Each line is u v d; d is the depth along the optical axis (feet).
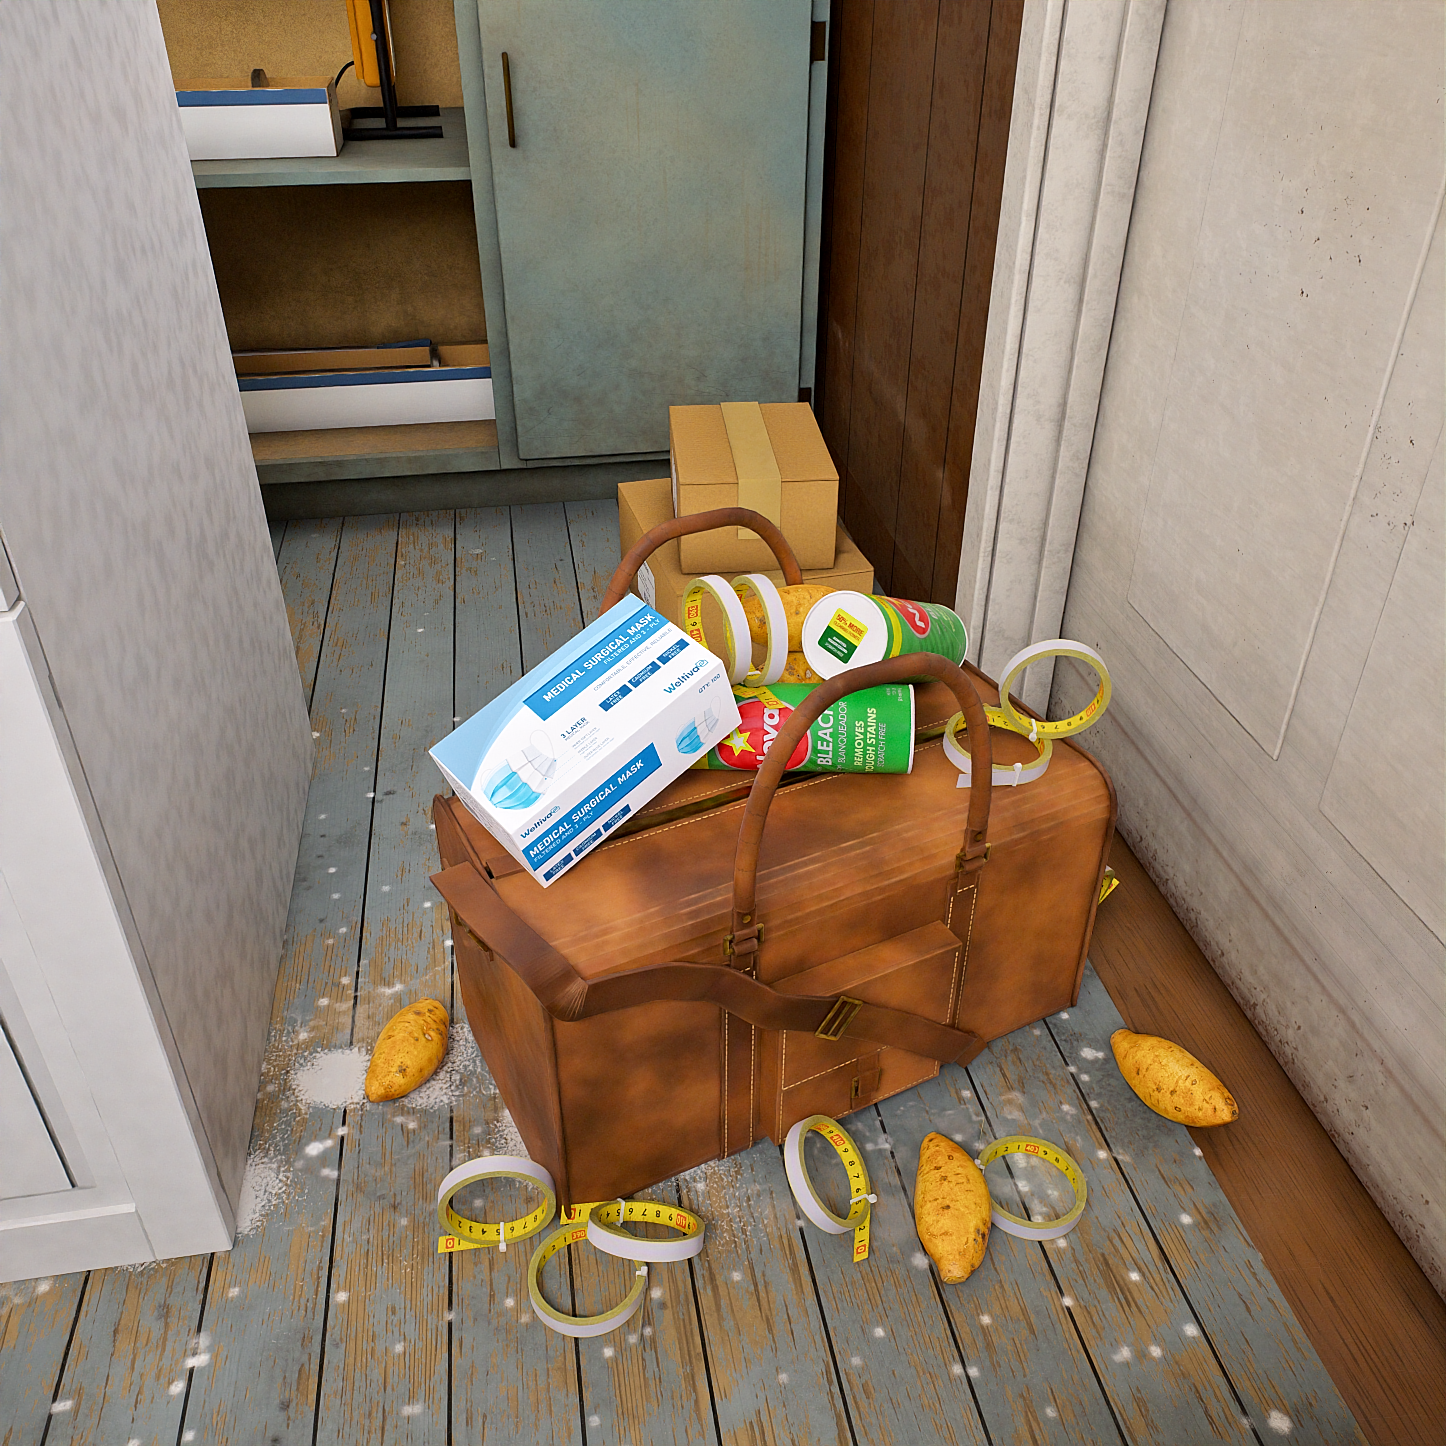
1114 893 3.984
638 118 5.333
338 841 4.244
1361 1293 2.863
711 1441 2.623
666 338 5.856
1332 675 3.005
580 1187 2.952
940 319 4.657
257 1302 2.877
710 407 5.353
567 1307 2.867
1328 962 3.127
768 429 5.141
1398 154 2.614
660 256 5.652
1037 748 3.257
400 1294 2.893
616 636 2.905
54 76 2.499
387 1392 2.707
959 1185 2.947
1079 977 3.483
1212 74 3.266
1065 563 4.349
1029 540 4.317
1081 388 4.005
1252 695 3.330
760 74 5.320
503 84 5.180
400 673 5.138
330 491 6.304
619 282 5.683
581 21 5.104
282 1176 3.155
